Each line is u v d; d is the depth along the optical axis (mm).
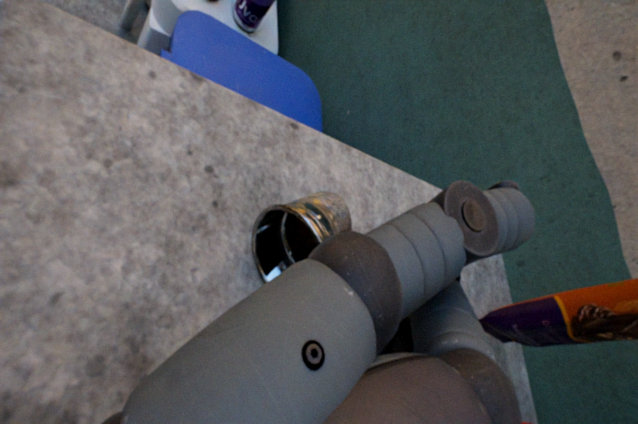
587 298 265
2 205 128
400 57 634
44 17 155
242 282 185
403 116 606
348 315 55
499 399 56
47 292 130
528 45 449
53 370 126
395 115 622
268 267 195
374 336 57
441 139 535
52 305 130
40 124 143
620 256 344
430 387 51
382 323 61
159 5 689
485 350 66
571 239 379
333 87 793
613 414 330
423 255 70
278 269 199
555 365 373
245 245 192
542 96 426
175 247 166
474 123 494
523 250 416
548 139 413
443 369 56
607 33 382
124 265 150
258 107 226
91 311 138
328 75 817
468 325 72
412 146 579
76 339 132
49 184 140
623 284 252
